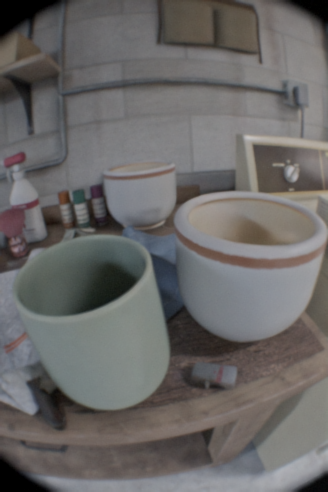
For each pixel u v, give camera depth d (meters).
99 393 0.185
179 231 0.268
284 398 0.252
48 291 0.252
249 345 0.312
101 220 0.701
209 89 0.683
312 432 0.392
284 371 0.266
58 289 0.266
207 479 0.633
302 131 0.742
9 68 0.345
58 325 0.151
